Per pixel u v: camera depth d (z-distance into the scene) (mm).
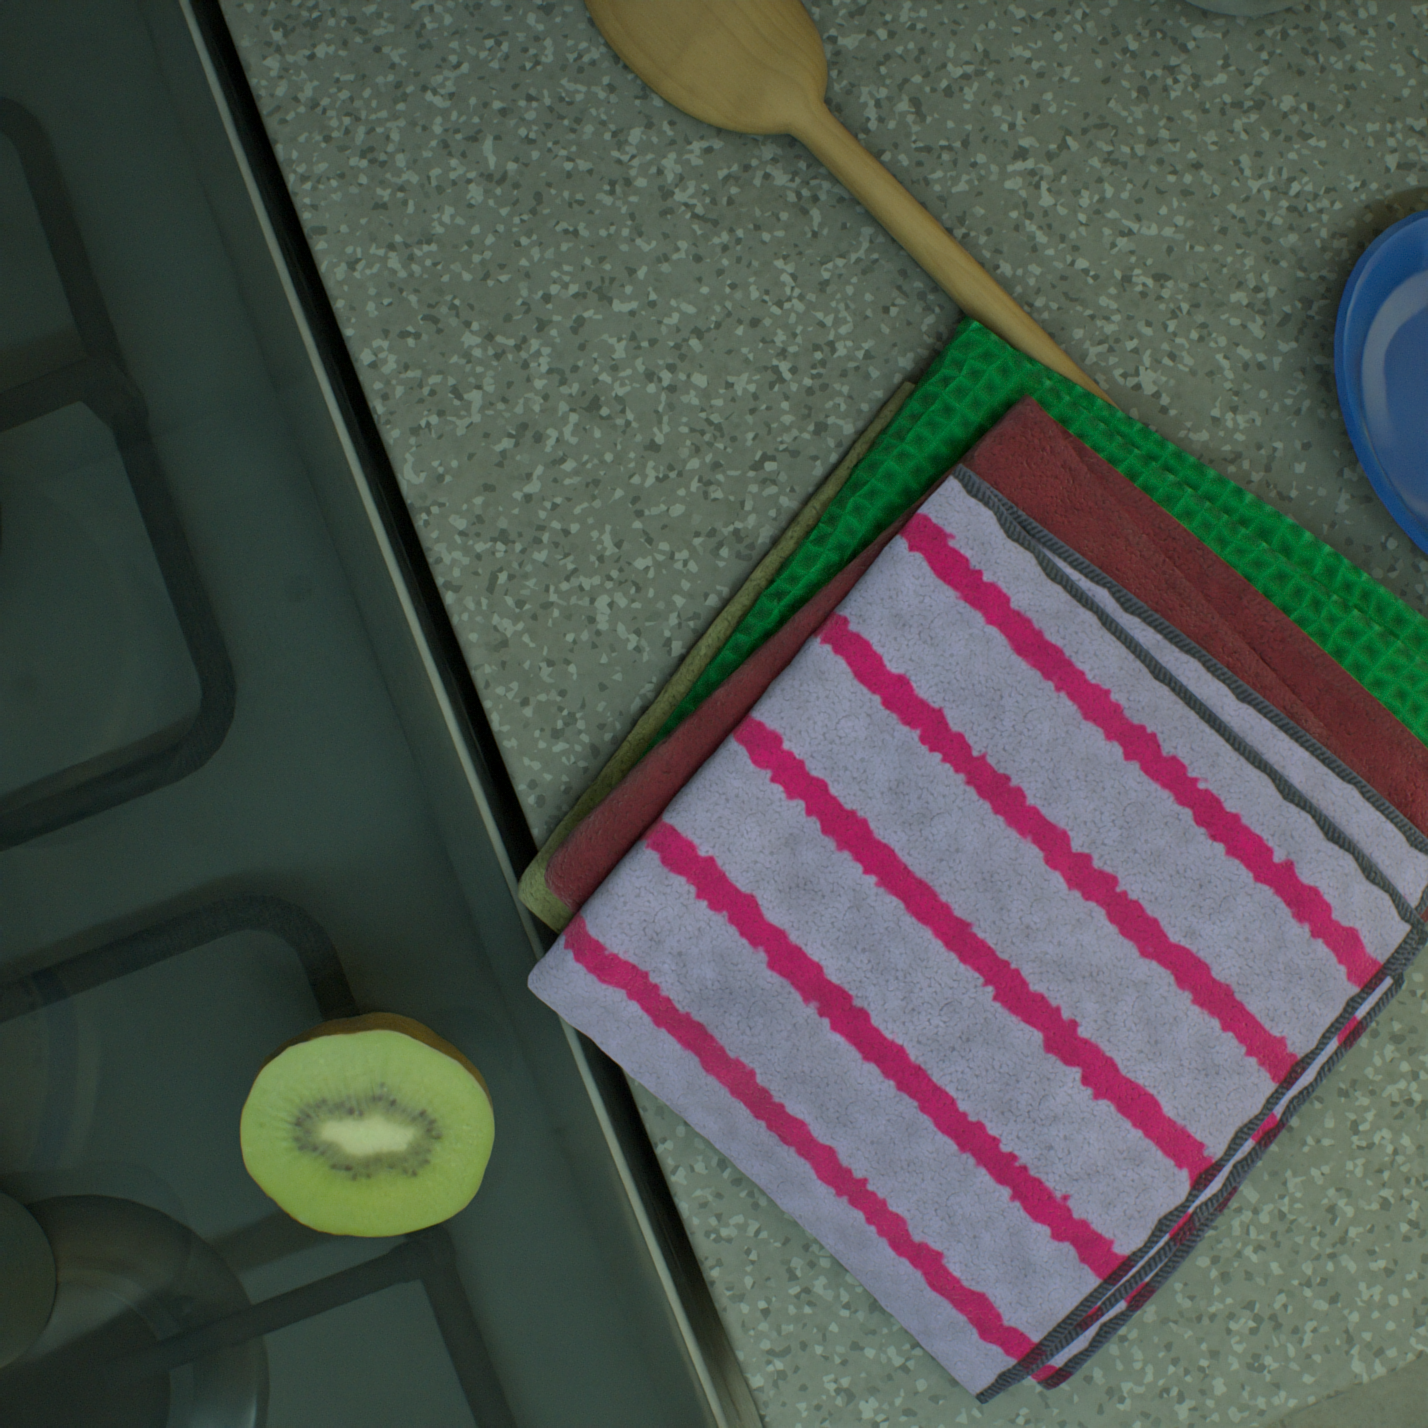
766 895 541
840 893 541
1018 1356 545
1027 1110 534
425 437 596
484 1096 538
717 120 601
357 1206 543
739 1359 562
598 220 603
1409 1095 568
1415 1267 562
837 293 599
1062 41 608
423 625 609
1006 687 548
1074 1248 535
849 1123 542
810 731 546
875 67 608
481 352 599
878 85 607
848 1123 542
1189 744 545
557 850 557
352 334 600
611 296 600
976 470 560
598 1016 553
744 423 595
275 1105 535
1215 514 569
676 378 597
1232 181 602
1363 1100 568
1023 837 543
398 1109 537
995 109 606
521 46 611
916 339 597
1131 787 544
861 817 544
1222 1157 538
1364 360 588
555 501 593
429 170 606
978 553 551
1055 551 558
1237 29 608
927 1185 540
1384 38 607
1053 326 597
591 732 584
